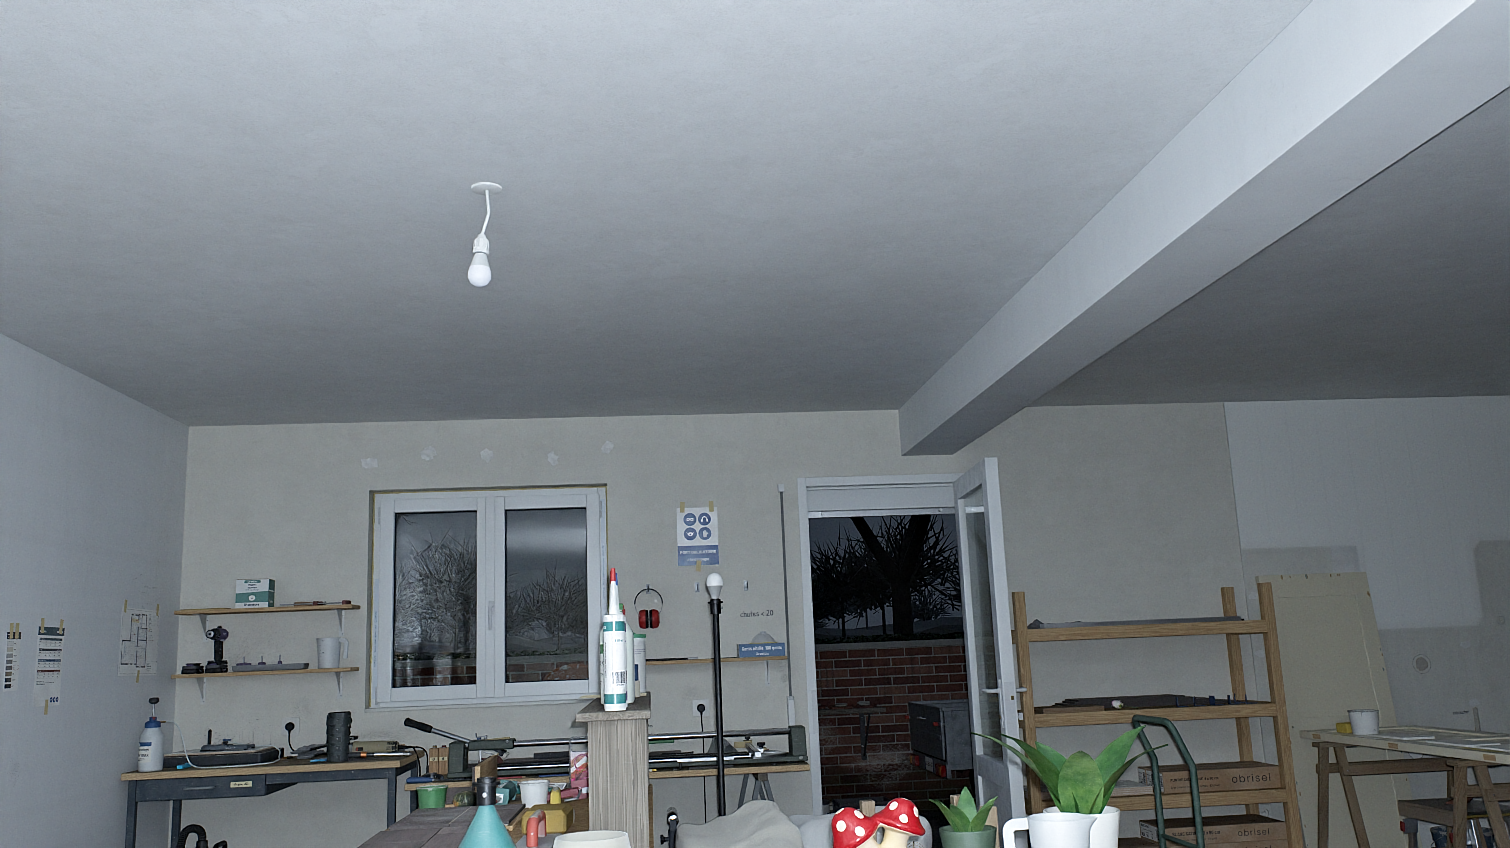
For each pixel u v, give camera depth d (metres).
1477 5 1.980
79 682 4.938
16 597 4.461
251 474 6.165
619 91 2.709
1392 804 6.137
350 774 5.369
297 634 6.033
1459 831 4.800
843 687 9.647
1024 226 3.703
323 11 2.329
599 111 2.804
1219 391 6.369
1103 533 6.472
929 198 3.437
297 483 6.176
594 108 2.788
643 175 3.189
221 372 5.099
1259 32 2.560
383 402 5.808
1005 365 4.562
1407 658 6.462
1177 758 6.272
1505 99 2.939
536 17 2.382
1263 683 6.372
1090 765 2.339
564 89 2.689
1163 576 6.453
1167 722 4.395
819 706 9.432
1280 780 5.892
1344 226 3.824
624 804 2.696
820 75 2.672
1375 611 6.498
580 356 5.077
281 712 5.955
